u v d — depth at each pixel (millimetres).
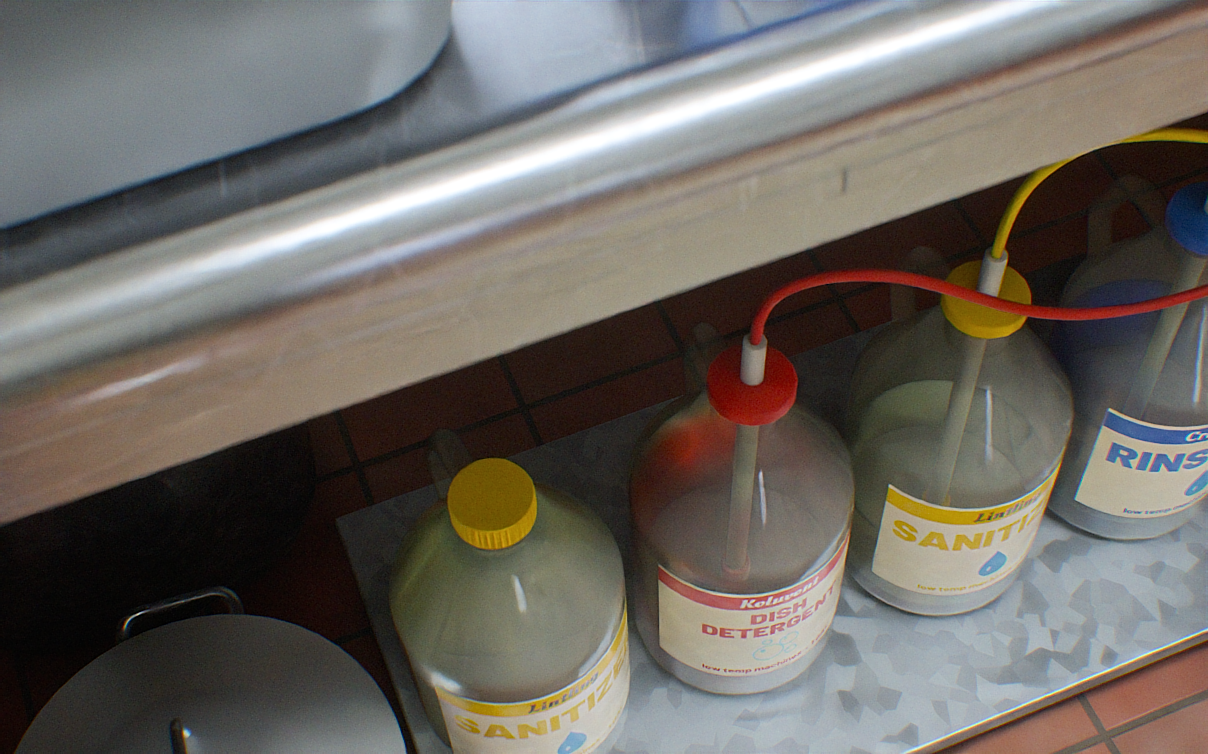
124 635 1169
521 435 1482
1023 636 1216
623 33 543
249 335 413
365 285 415
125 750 1068
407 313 479
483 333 535
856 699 1192
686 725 1185
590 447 1319
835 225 563
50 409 407
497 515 954
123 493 1193
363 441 1484
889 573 1185
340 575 1409
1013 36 443
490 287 485
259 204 409
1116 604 1228
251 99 495
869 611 1231
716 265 555
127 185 506
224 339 410
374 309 472
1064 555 1252
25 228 505
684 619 1108
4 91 451
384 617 1241
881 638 1218
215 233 404
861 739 1175
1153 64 526
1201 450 1147
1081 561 1249
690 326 1544
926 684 1197
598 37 543
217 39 468
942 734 1175
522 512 955
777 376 989
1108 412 1132
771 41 434
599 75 533
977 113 510
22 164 479
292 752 1064
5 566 1220
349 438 1486
